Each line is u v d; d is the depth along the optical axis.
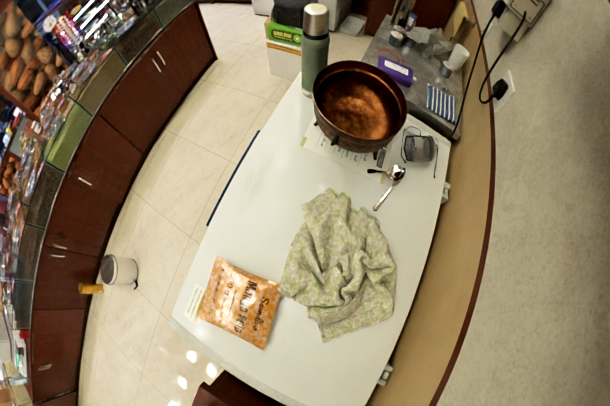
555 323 0.133
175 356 1.240
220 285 0.507
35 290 0.633
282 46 1.372
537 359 0.140
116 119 1.068
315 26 0.414
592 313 0.074
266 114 1.621
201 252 0.562
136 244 1.407
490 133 0.449
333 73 0.549
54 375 0.737
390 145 0.627
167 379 1.195
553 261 0.171
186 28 1.217
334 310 0.473
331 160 0.616
